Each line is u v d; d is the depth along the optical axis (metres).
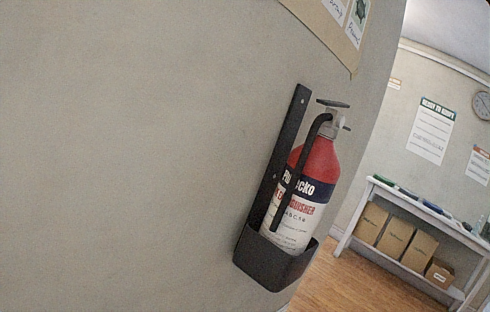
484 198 1.697
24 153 0.219
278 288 0.518
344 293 1.809
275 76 0.465
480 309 1.539
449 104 1.938
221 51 0.356
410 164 2.252
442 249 1.984
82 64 0.231
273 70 0.454
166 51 0.297
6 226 0.222
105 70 0.254
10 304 0.243
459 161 1.899
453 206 1.936
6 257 0.230
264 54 0.420
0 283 0.226
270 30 0.403
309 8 0.443
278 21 0.406
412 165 2.238
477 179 1.758
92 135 0.276
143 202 0.374
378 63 0.859
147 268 0.437
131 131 0.313
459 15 1.147
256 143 0.510
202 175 0.441
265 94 0.467
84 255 0.328
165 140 0.358
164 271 0.474
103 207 0.325
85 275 0.340
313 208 0.502
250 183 0.554
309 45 0.498
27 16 0.159
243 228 0.611
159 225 0.416
